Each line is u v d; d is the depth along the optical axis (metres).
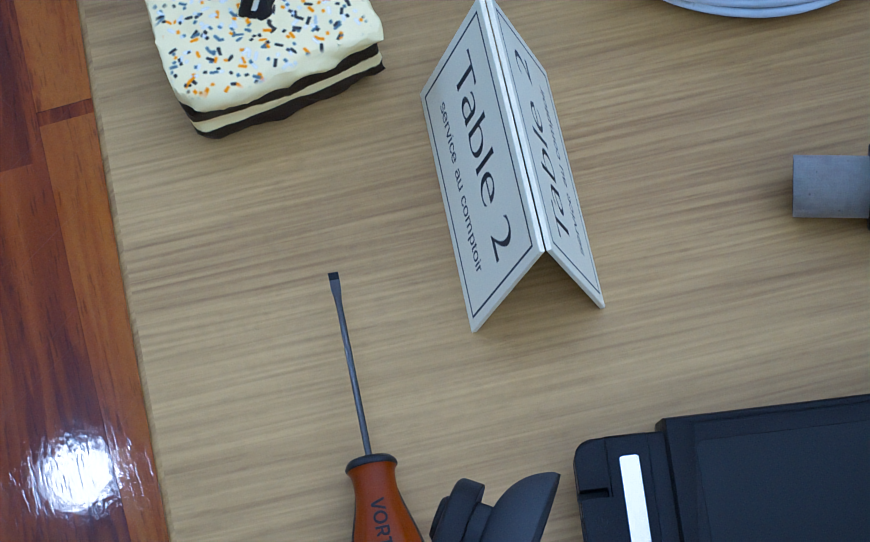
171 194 0.651
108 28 0.680
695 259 0.635
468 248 0.624
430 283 0.634
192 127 0.662
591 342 0.624
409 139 0.657
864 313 0.625
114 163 0.657
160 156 0.657
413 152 0.655
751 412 0.587
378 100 0.664
